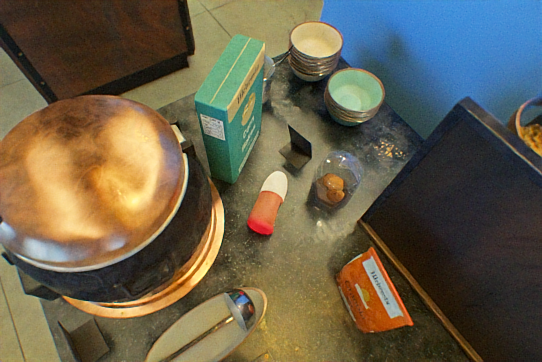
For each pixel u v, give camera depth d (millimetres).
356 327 666
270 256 726
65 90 1811
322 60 851
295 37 903
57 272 479
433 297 671
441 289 633
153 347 623
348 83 880
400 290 703
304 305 681
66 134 483
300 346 646
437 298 660
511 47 698
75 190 446
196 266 694
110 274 494
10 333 1436
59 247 437
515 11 662
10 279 1539
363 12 1015
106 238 448
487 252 487
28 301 1498
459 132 427
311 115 912
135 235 466
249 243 737
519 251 438
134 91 2089
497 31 708
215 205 770
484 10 712
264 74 917
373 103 844
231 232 747
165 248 524
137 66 1952
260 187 803
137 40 1823
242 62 606
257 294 676
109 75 1893
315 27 916
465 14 751
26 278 577
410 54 933
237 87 577
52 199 442
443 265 592
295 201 789
